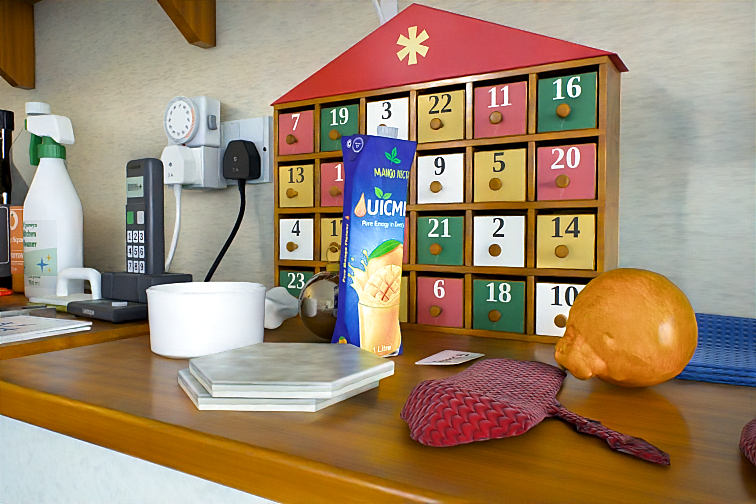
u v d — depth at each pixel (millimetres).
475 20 518
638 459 243
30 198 800
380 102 572
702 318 466
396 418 296
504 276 565
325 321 484
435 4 651
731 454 248
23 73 1053
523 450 253
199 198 856
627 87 550
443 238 541
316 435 271
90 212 996
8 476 387
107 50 959
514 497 208
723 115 510
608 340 330
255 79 793
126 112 938
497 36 508
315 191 616
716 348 431
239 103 809
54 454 358
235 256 821
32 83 1067
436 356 438
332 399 319
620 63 485
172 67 878
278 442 262
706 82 517
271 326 543
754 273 502
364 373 325
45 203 785
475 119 521
